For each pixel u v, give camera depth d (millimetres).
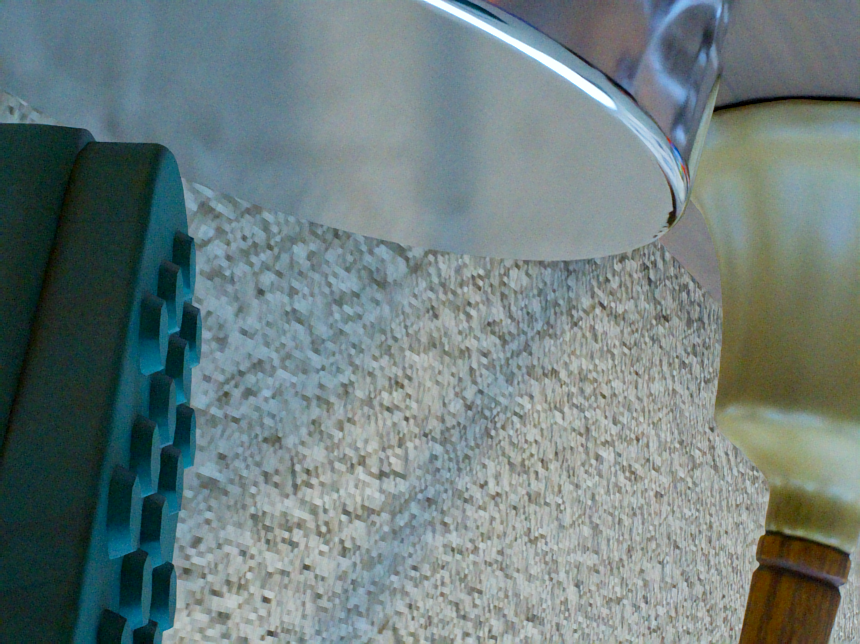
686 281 447
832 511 268
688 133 113
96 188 57
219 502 271
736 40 245
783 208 266
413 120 117
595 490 411
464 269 334
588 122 107
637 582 446
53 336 51
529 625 387
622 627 441
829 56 241
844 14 226
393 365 314
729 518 509
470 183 129
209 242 258
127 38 118
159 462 55
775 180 266
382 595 323
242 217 265
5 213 55
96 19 116
